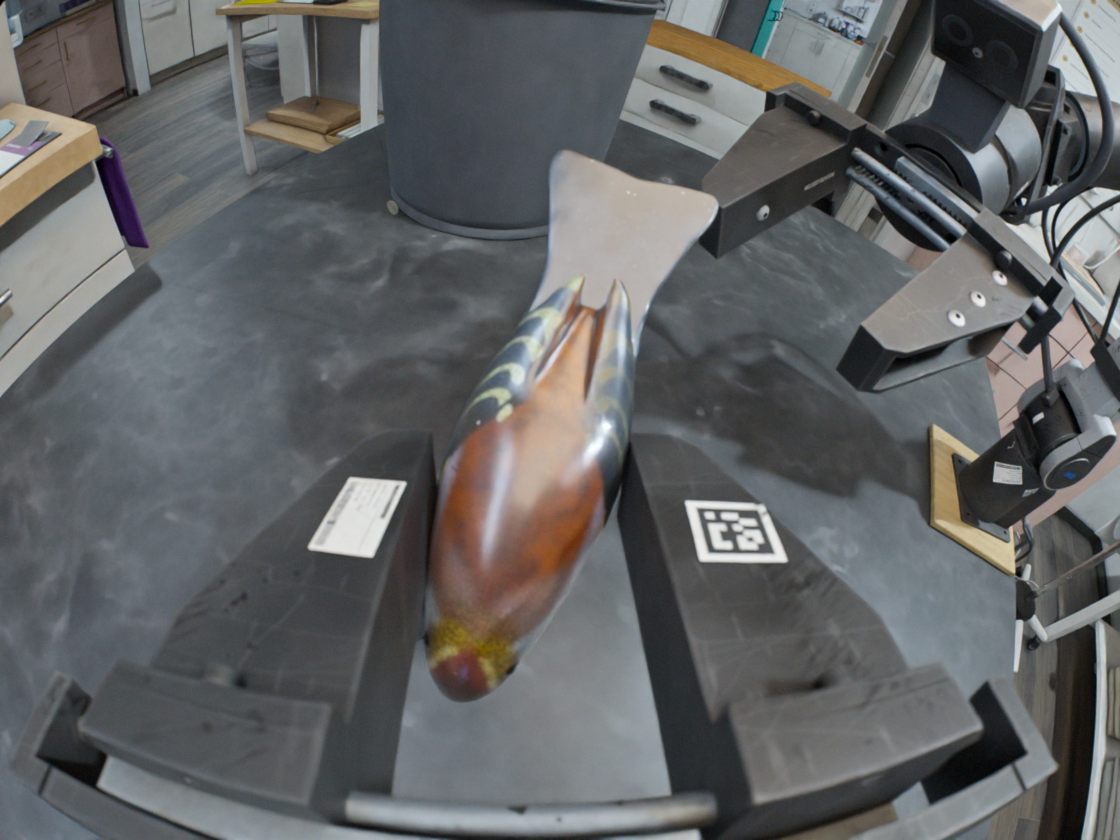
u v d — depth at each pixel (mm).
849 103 1823
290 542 77
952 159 136
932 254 1155
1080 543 1497
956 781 52
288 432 342
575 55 352
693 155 768
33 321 382
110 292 380
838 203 2401
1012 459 363
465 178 446
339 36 1606
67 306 428
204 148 1903
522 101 379
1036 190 168
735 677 60
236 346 375
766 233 652
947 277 126
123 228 598
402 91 388
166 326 372
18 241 315
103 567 245
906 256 1344
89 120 2110
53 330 419
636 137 765
